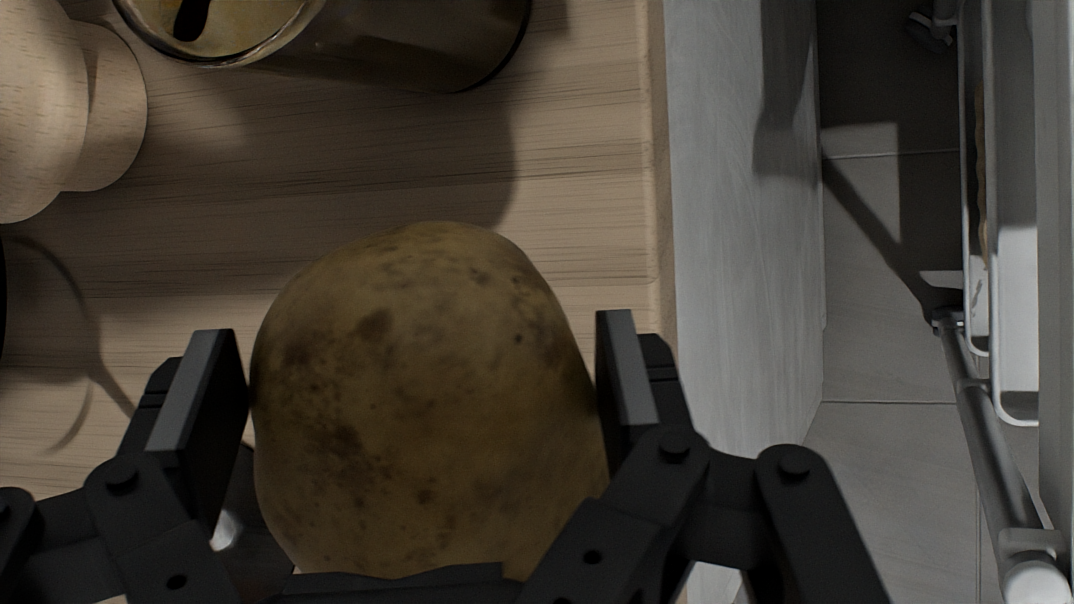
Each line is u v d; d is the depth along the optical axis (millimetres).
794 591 129
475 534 174
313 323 173
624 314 184
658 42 325
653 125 316
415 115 343
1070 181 315
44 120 332
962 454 1107
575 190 324
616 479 145
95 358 411
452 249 179
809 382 903
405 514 171
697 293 431
